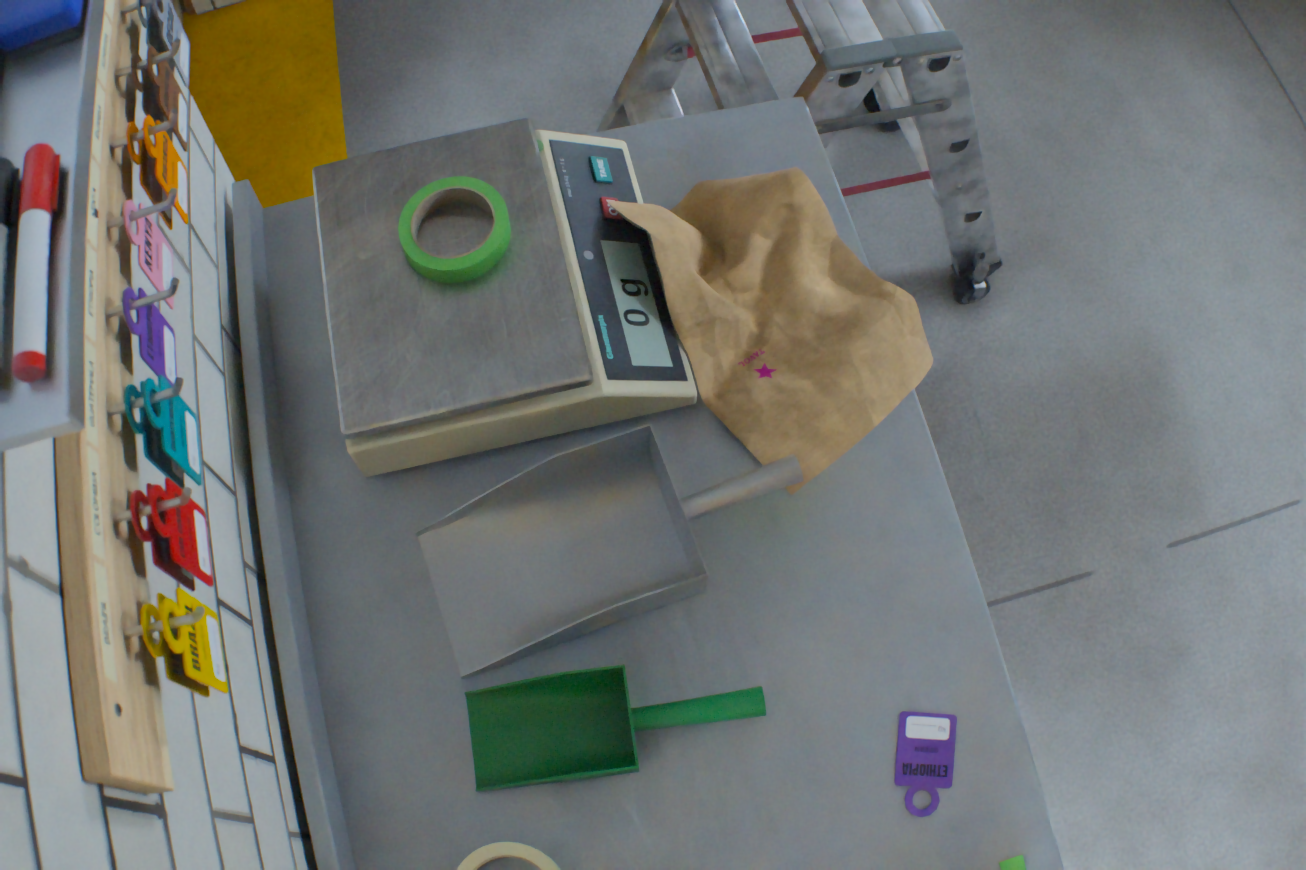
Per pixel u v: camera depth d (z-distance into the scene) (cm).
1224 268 221.9
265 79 235.1
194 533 67.4
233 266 112.5
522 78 235.0
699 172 121.3
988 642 102.3
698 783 97.0
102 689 53.5
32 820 44.6
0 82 53.4
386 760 97.0
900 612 103.4
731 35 173.5
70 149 51.4
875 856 94.6
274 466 102.4
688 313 109.1
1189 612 193.0
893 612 103.3
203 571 67.4
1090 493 201.7
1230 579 195.5
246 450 104.1
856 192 180.0
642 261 111.4
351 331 100.4
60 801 48.2
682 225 111.9
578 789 96.6
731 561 105.0
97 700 53.0
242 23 242.1
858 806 96.4
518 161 107.7
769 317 114.3
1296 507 201.2
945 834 95.4
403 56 237.4
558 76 235.3
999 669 101.3
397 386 98.4
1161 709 186.0
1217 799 179.4
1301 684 187.4
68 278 47.6
